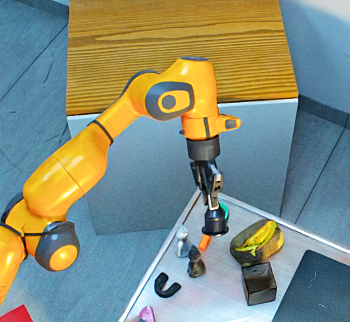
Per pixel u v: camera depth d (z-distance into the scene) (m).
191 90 1.564
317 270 2.013
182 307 1.912
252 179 2.793
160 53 2.437
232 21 2.553
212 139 1.642
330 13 2.849
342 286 1.999
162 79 1.542
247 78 2.428
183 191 2.775
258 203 2.953
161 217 2.907
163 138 2.467
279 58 2.492
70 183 1.480
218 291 1.949
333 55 3.035
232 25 2.543
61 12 3.473
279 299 1.962
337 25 2.888
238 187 2.823
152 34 2.476
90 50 2.407
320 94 3.266
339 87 3.181
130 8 2.527
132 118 1.641
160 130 2.426
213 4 2.585
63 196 1.484
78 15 2.482
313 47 3.042
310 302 1.963
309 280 1.995
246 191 2.859
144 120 2.363
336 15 2.846
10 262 1.491
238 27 2.542
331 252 2.054
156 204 2.817
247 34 2.530
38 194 1.464
